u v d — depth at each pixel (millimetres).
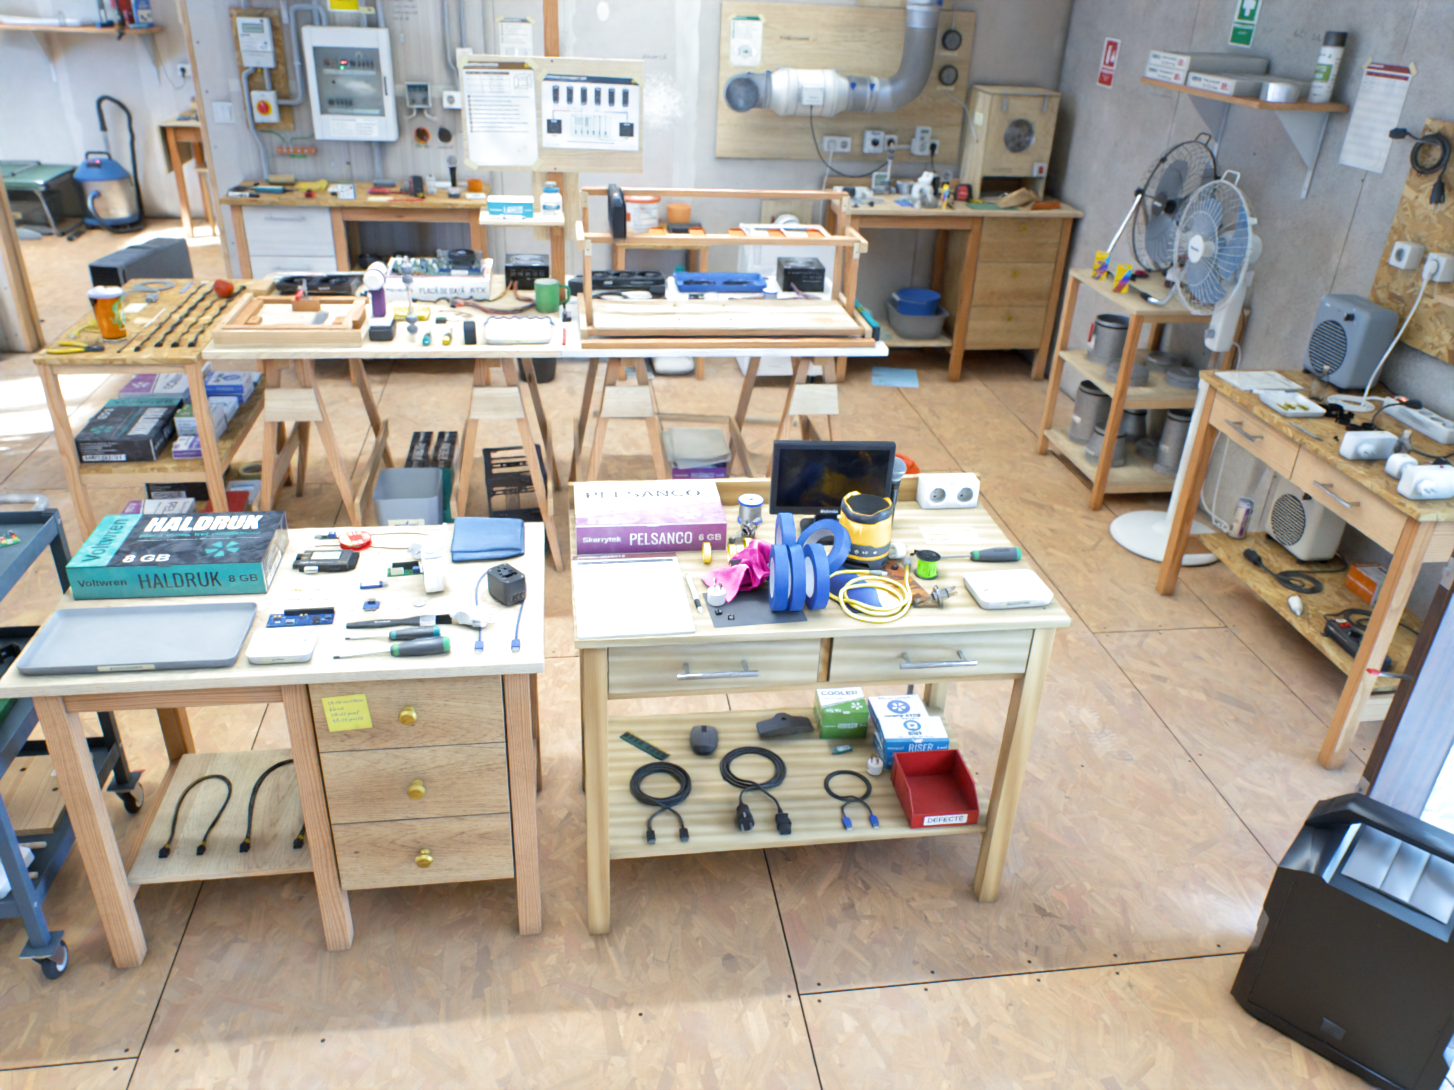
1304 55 3654
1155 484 4279
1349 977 2051
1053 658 3348
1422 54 3160
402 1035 2095
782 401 5187
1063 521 4187
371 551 2283
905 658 2083
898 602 2112
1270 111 3836
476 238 4873
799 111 5110
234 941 2272
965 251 5410
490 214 3381
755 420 4903
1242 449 4051
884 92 5117
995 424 5049
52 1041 2050
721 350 3304
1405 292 3220
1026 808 2742
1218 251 3532
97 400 4817
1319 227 3608
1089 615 3582
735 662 2051
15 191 7535
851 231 3555
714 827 2347
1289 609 3201
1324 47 3427
